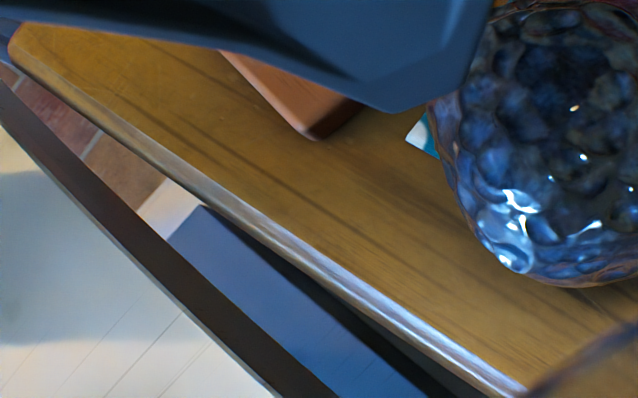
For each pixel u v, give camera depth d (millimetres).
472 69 151
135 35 72
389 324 232
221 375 242
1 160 299
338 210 241
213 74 271
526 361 210
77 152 1259
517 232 148
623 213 140
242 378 239
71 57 299
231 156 260
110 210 307
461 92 153
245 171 256
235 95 265
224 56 255
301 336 776
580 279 158
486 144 147
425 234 230
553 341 208
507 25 151
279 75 241
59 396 262
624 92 137
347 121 247
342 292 240
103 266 268
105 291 265
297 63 87
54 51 303
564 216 141
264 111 259
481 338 216
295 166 250
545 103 140
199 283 298
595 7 144
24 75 1356
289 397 238
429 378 797
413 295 226
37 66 307
